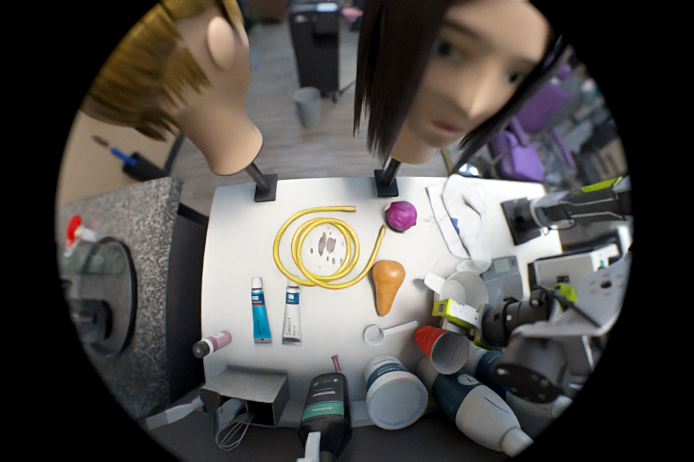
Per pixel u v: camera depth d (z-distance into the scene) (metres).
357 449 0.180
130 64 0.057
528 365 0.084
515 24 0.051
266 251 0.385
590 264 0.208
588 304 0.074
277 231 0.400
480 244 0.398
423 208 0.428
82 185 0.546
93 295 0.225
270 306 0.351
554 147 1.699
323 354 0.325
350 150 1.433
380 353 0.328
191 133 0.173
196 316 0.368
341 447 0.141
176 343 0.283
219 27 0.092
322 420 0.175
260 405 0.222
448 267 0.386
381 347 0.332
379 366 0.281
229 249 0.383
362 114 1.573
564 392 0.056
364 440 0.199
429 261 0.389
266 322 0.331
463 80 0.097
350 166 1.385
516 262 0.373
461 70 0.093
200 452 0.129
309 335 0.336
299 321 0.337
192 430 0.167
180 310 0.319
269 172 1.352
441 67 0.099
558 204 0.270
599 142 0.865
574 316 0.079
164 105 0.111
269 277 0.369
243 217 0.407
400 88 0.128
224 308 0.343
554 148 1.691
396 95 0.137
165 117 0.113
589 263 0.210
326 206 0.410
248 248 0.386
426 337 0.284
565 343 0.079
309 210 0.405
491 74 0.083
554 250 0.404
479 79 0.089
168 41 0.067
